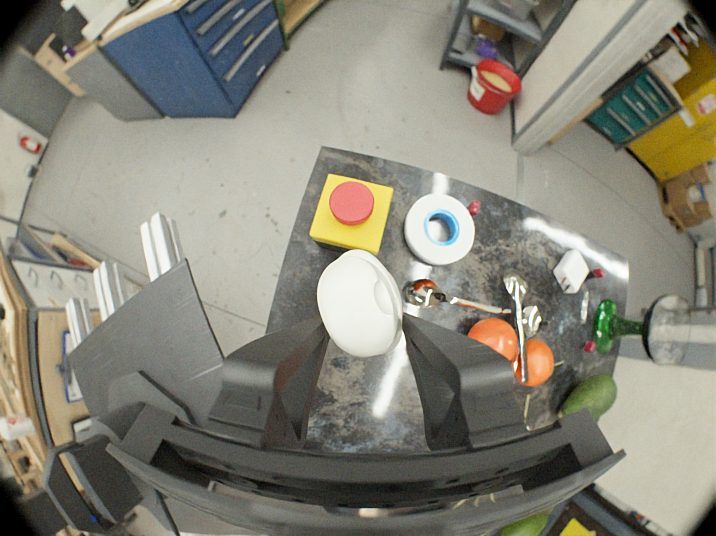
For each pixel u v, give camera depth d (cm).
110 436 12.7
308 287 28.0
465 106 117.7
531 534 18.5
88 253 92.9
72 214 105.0
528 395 26.5
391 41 124.0
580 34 43.8
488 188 111.5
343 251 27.7
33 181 101.0
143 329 22.2
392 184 29.6
